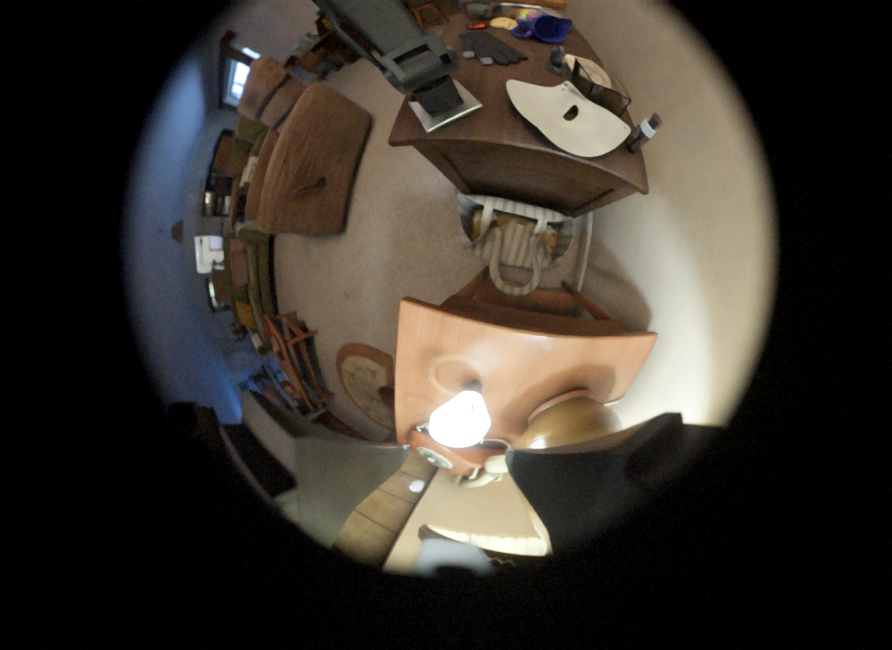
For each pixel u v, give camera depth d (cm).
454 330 20.0
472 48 20.9
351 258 99.9
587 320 25.3
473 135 22.9
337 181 81.6
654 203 17.8
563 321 25.3
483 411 12.7
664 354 7.0
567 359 16.0
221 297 78.5
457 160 36.9
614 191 23.8
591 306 35.8
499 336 18.5
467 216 66.7
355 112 74.1
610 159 16.7
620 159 16.0
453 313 20.5
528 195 51.7
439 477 14.7
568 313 51.6
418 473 17.7
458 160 36.8
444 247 83.4
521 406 17.3
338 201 86.4
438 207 83.9
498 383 18.5
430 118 23.5
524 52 18.4
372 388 101.2
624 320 24.6
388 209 91.6
